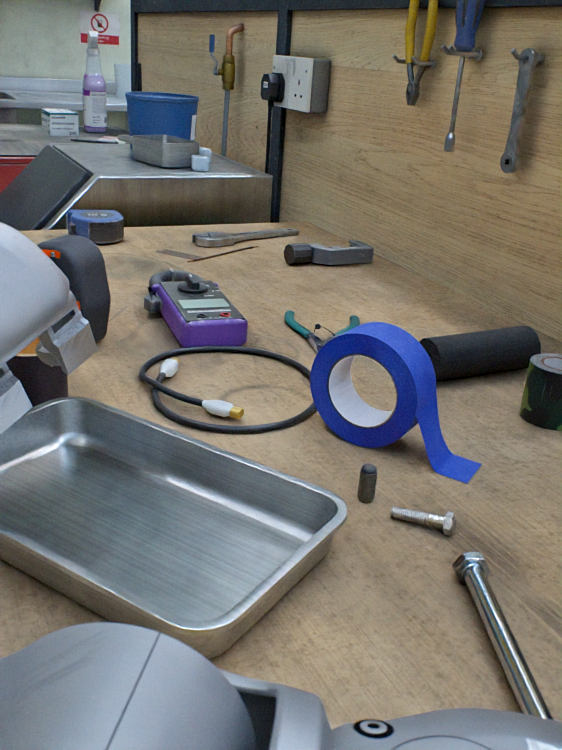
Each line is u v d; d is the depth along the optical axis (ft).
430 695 1.200
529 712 1.136
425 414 1.861
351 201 4.276
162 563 1.445
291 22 4.657
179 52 6.462
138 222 4.381
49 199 4.376
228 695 0.506
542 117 2.959
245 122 5.426
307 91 4.305
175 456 1.717
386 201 3.969
